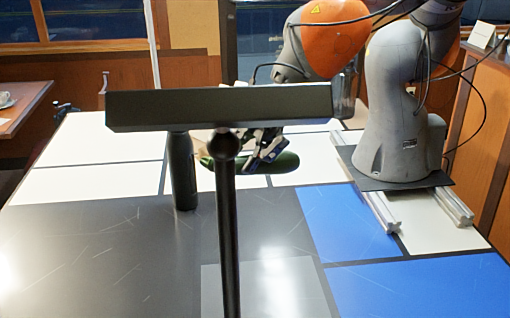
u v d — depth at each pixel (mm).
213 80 3035
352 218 1189
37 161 1481
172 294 950
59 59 2820
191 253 1067
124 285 974
